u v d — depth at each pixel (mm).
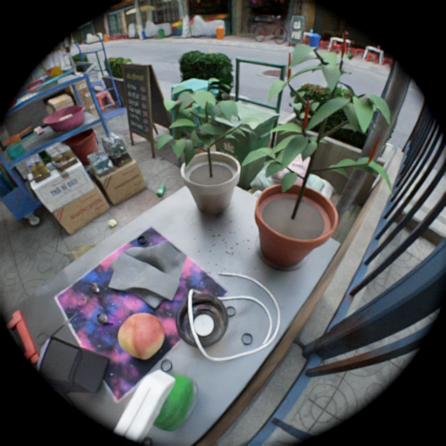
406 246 385
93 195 1519
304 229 429
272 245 433
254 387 664
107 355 376
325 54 199
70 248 1442
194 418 310
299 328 690
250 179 1744
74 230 1527
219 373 358
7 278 1267
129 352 337
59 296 456
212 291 463
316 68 236
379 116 384
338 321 539
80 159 1739
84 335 400
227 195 565
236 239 558
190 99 404
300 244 380
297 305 437
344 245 1135
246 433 444
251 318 424
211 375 356
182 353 382
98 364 331
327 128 1564
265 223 405
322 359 485
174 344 392
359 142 1455
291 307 435
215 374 357
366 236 838
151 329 349
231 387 342
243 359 373
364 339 320
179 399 244
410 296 215
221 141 1579
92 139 1706
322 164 1700
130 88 1923
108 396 328
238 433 445
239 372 358
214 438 507
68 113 1634
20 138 1495
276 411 411
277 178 1202
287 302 443
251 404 494
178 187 1856
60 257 1391
